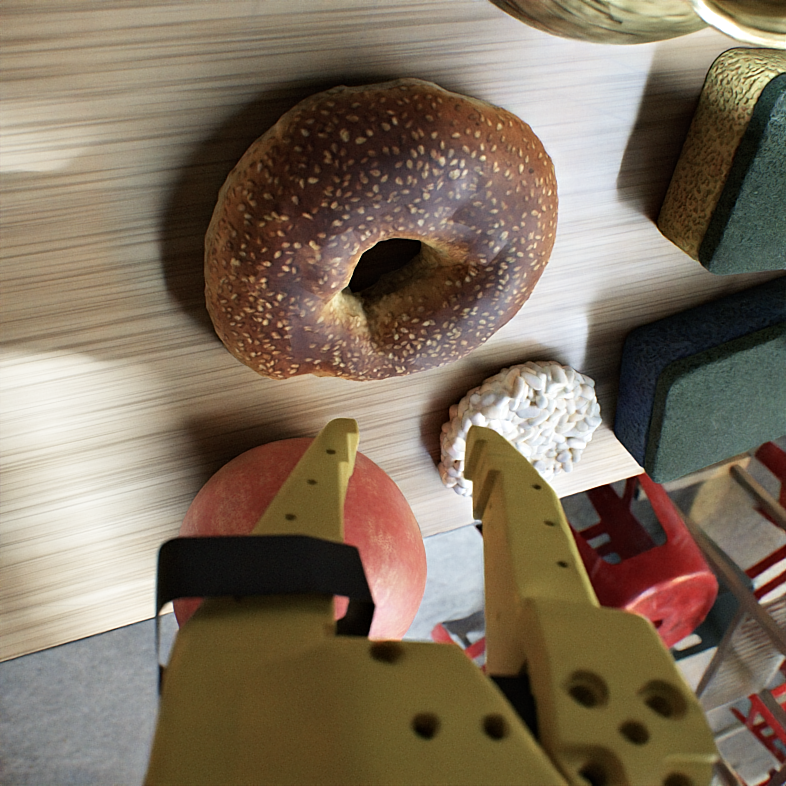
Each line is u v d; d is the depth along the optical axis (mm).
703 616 1552
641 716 93
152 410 248
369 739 85
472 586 2044
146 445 256
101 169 196
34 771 1836
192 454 266
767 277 321
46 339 220
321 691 90
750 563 2605
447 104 196
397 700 89
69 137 189
